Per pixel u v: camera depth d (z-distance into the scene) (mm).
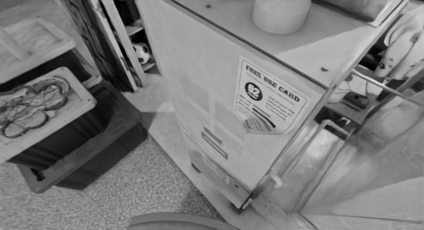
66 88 1172
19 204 1440
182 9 406
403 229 431
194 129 878
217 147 793
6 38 1144
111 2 1341
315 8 397
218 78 461
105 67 1754
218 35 365
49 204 1437
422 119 454
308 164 1054
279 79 323
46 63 1309
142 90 2016
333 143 1120
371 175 477
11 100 1081
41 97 1135
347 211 542
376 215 465
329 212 618
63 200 1450
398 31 1586
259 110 421
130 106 1427
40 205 1434
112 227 1355
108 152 1421
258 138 504
